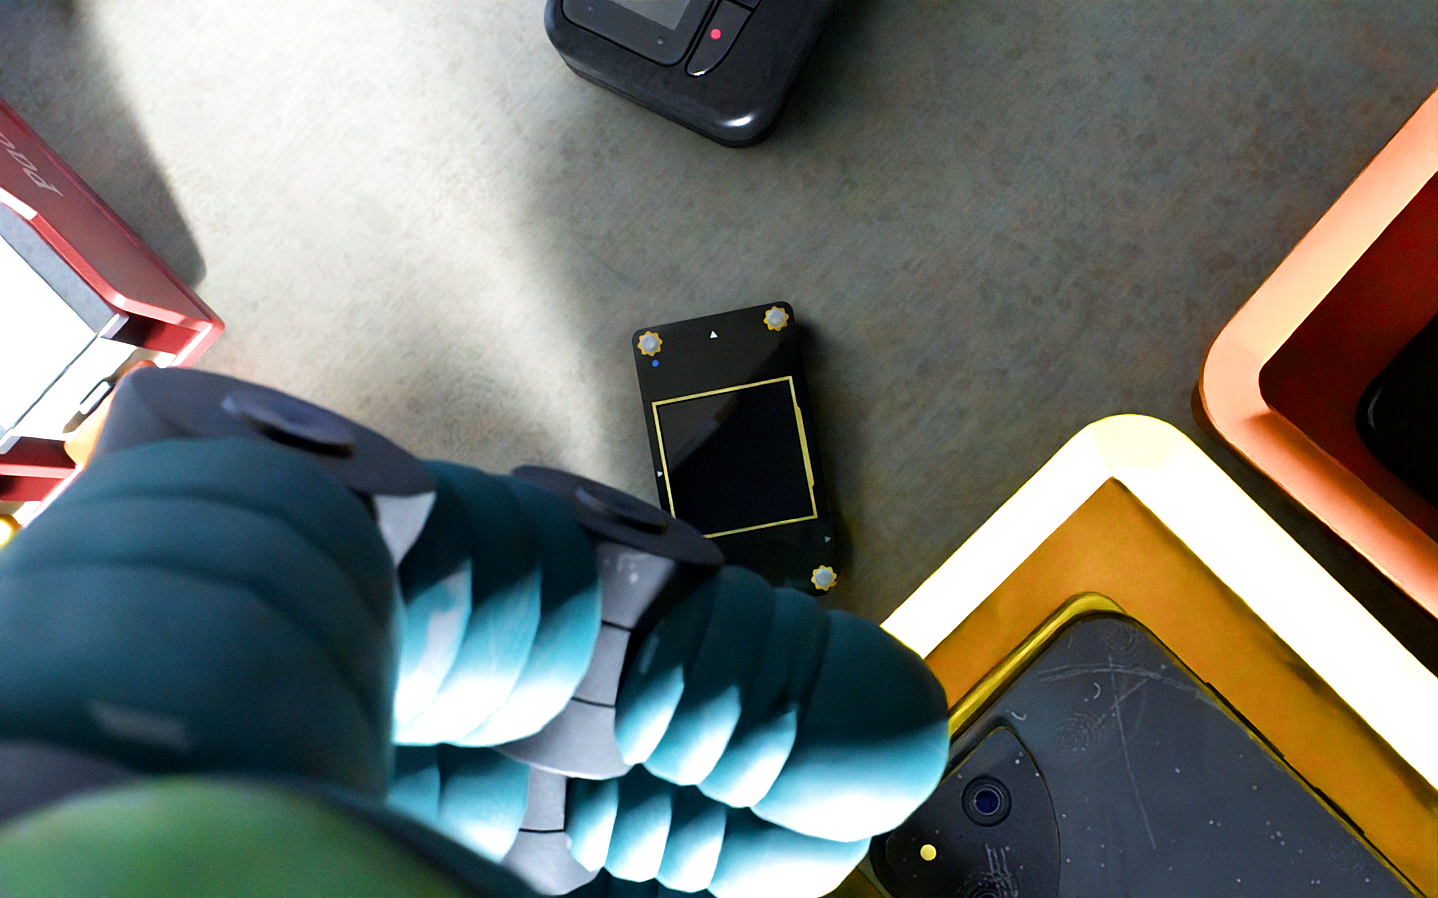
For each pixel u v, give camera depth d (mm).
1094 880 268
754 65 284
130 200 324
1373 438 277
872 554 299
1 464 282
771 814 74
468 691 64
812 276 304
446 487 64
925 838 271
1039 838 269
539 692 67
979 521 297
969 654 292
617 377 308
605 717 72
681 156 309
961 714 282
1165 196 296
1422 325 285
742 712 71
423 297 314
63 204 292
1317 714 283
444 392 312
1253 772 266
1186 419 293
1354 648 243
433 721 64
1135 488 274
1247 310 249
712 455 296
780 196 306
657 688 71
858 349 302
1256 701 284
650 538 73
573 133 313
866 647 74
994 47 303
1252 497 290
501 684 65
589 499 74
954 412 299
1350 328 287
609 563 70
